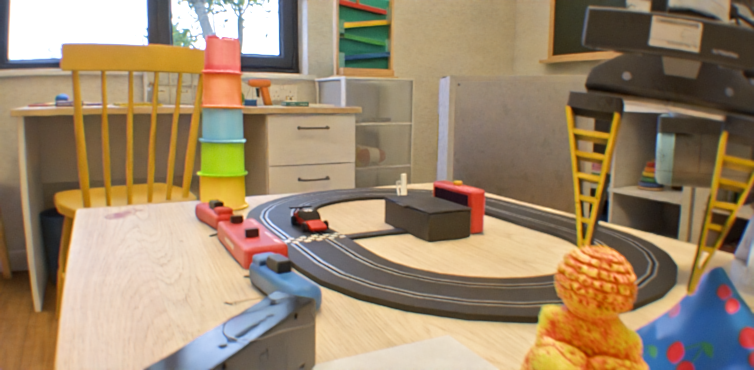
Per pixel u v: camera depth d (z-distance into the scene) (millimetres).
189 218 1006
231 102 1056
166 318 550
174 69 1537
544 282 645
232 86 1055
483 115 1794
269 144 2183
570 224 948
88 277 668
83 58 1395
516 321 546
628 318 555
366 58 2762
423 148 3235
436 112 3245
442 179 1987
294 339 415
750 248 591
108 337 500
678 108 381
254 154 2377
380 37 2783
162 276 679
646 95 391
